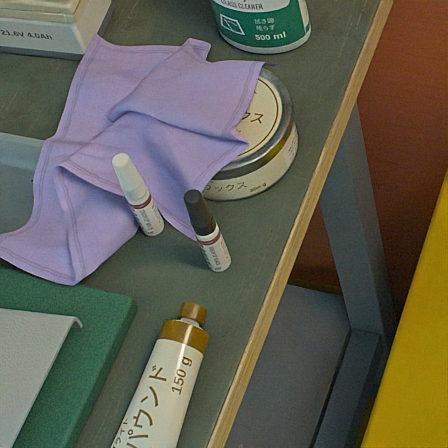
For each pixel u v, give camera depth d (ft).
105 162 3.173
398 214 4.836
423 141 4.326
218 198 3.146
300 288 5.290
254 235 3.082
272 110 3.117
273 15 3.304
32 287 3.011
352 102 3.407
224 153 3.046
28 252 3.050
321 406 4.934
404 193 4.680
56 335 2.842
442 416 3.471
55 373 2.851
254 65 3.211
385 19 3.598
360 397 4.937
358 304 4.920
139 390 2.774
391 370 3.583
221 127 3.047
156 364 2.778
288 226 3.083
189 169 3.037
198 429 2.778
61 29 3.431
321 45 3.447
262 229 3.089
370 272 4.638
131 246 3.120
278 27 3.348
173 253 3.087
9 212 3.242
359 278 4.711
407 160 4.469
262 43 3.406
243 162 3.024
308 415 4.919
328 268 5.465
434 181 4.533
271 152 3.048
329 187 4.175
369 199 4.372
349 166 4.016
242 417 4.959
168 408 2.736
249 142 3.064
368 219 4.416
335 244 4.529
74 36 3.446
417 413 3.488
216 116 3.090
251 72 3.196
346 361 5.040
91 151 3.179
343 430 4.856
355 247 4.497
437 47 3.839
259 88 3.170
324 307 5.214
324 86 3.351
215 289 3.001
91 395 2.824
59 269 3.019
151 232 3.107
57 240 3.064
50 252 3.038
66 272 3.019
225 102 3.145
